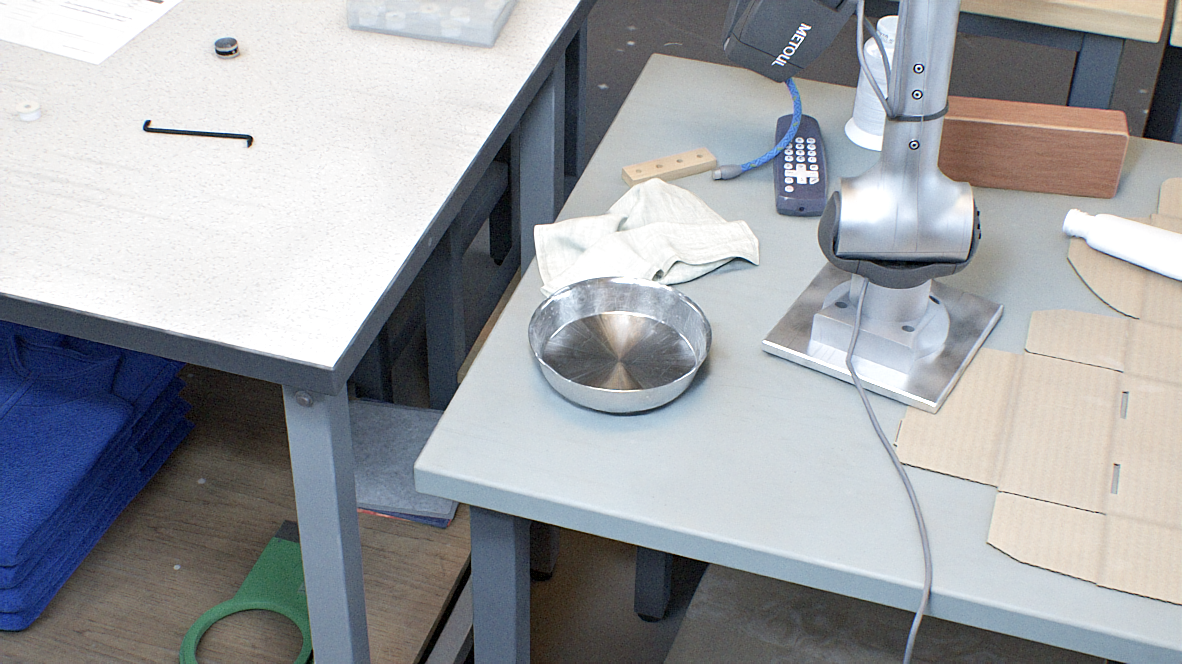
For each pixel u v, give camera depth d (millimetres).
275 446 2214
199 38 1716
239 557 2064
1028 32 1793
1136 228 1574
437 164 1548
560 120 1914
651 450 1381
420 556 2069
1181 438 1396
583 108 2684
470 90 1647
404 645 1962
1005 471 1364
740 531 1313
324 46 1707
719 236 1586
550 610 2302
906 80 1339
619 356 1452
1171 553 1297
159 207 1491
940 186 1390
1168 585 1272
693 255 1558
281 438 2226
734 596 1918
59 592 2017
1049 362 1468
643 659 2240
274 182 1523
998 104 1655
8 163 1540
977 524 1322
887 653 1861
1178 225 1626
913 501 1334
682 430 1400
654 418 1411
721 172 1672
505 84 1656
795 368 1462
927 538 1310
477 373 1452
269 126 1593
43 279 1410
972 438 1393
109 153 1555
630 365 1443
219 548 2075
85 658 1941
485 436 1391
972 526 1320
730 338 1492
